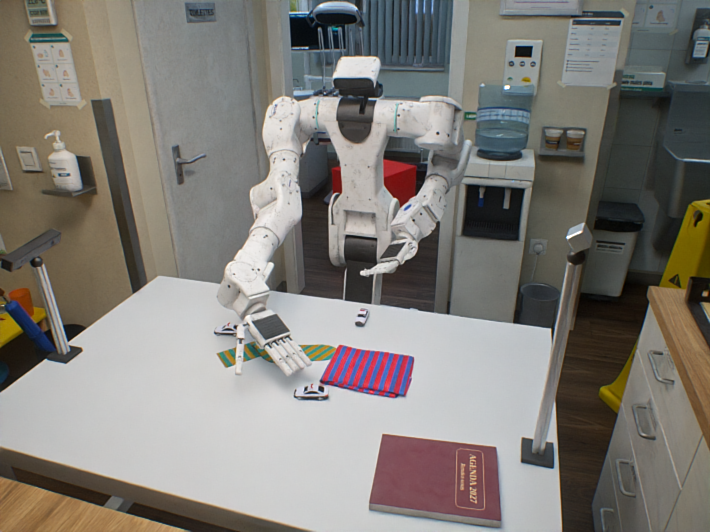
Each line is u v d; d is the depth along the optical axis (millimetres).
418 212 1553
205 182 2239
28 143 1757
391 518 885
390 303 3081
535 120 2402
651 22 2642
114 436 1062
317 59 5518
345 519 884
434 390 1184
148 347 1347
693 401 960
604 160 2392
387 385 1185
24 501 949
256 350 1327
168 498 942
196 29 2040
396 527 869
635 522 1228
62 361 1281
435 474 946
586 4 2149
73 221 1851
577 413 2224
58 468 1007
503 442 1038
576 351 2628
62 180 1669
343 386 1189
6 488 976
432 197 1587
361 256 1777
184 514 968
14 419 1107
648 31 2663
